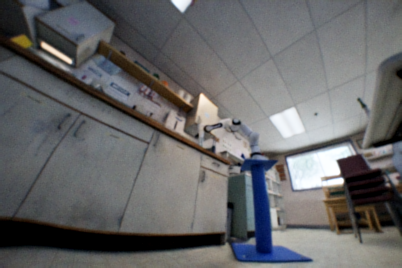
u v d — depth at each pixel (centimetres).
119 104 84.6
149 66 192.8
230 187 198.4
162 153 100.5
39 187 45.7
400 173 116.5
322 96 220.9
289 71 189.9
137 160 84.6
